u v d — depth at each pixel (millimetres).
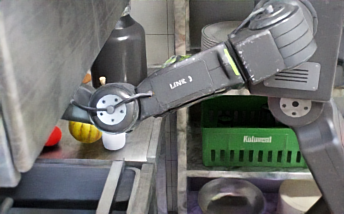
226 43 765
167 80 775
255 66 743
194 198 2040
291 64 744
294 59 740
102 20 527
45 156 1084
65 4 390
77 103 789
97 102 778
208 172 1611
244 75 764
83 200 1108
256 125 1871
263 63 741
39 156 1084
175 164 2040
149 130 1185
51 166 1068
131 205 941
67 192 1100
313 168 1012
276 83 902
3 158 311
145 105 780
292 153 1591
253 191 1956
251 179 2056
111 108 762
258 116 1854
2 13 270
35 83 324
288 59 741
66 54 394
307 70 874
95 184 1083
